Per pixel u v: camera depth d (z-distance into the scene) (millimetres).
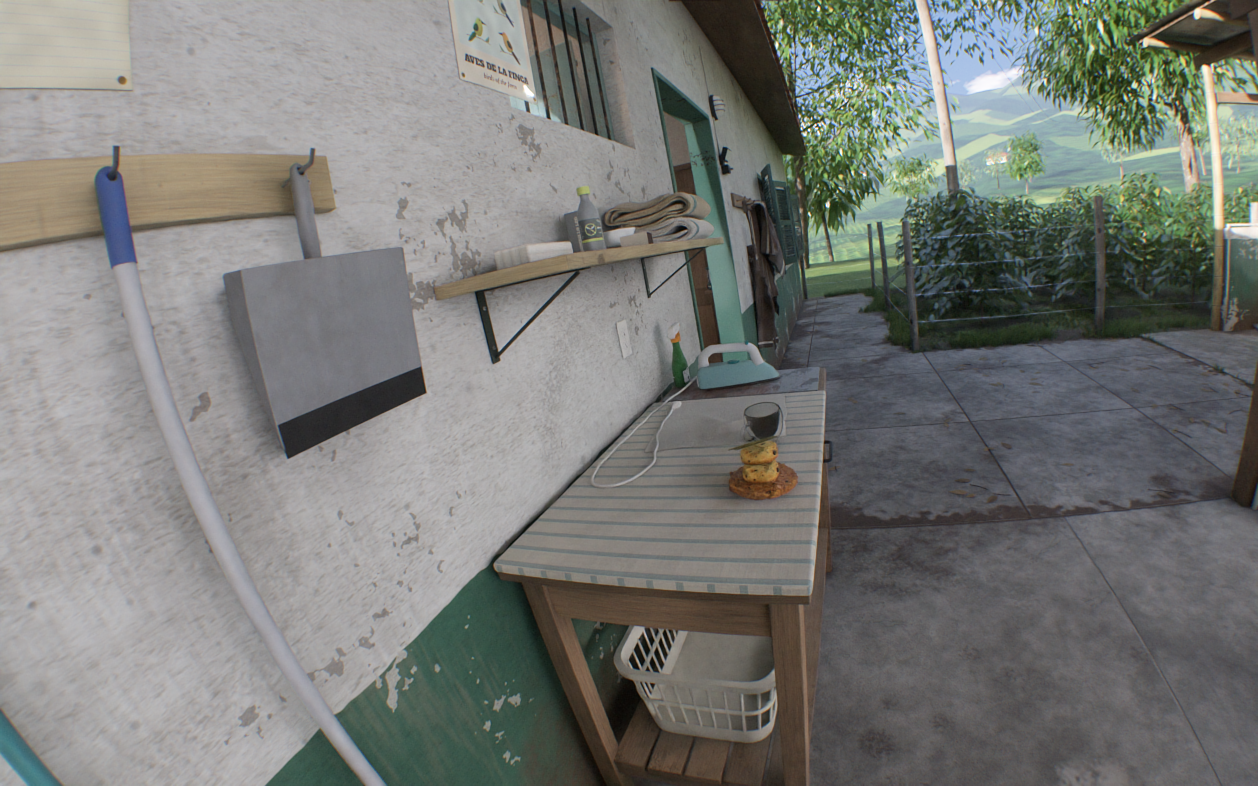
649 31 2015
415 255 767
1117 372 3113
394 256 615
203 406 437
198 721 364
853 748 1133
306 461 562
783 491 904
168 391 354
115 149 274
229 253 468
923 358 4464
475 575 845
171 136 384
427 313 791
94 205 304
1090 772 821
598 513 978
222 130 444
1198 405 2293
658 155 1989
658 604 810
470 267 899
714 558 764
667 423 1425
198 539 414
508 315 1005
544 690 987
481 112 930
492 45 954
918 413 3251
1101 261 3841
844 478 2620
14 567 232
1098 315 4015
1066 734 946
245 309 424
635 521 923
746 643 1348
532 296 1091
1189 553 1327
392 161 715
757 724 1000
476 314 911
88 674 273
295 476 544
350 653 578
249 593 406
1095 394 2855
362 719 570
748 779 932
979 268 5070
